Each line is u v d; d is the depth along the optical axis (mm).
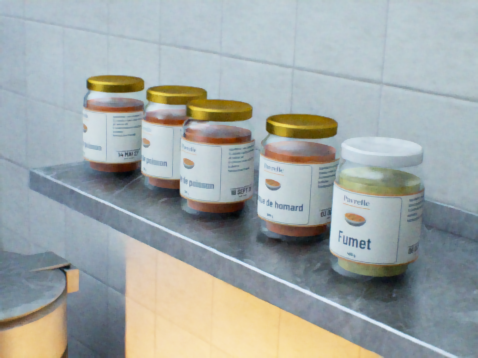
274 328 1264
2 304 1333
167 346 1485
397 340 735
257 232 974
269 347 1279
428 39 991
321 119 964
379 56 1049
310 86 1143
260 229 985
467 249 945
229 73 1265
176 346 1464
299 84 1159
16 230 1872
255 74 1222
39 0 1662
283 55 1174
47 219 1756
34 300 1358
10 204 1877
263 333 1285
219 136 1010
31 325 1340
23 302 1347
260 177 960
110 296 1607
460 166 981
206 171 1004
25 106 1763
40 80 1701
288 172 927
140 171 1215
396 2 1018
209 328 1386
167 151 1098
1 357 1314
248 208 1063
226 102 1046
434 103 997
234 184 1012
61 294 1438
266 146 968
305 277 846
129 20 1441
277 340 1263
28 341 1341
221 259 904
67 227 1697
